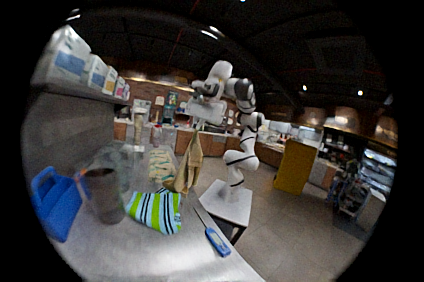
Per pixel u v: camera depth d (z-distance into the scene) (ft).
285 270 1.269
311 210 4.351
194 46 6.324
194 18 2.985
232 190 2.350
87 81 0.623
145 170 1.859
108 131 2.384
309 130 22.184
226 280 0.373
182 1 2.227
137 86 9.216
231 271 0.463
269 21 2.643
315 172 8.436
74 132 0.835
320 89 5.937
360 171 3.719
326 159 8.408
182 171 1.430
